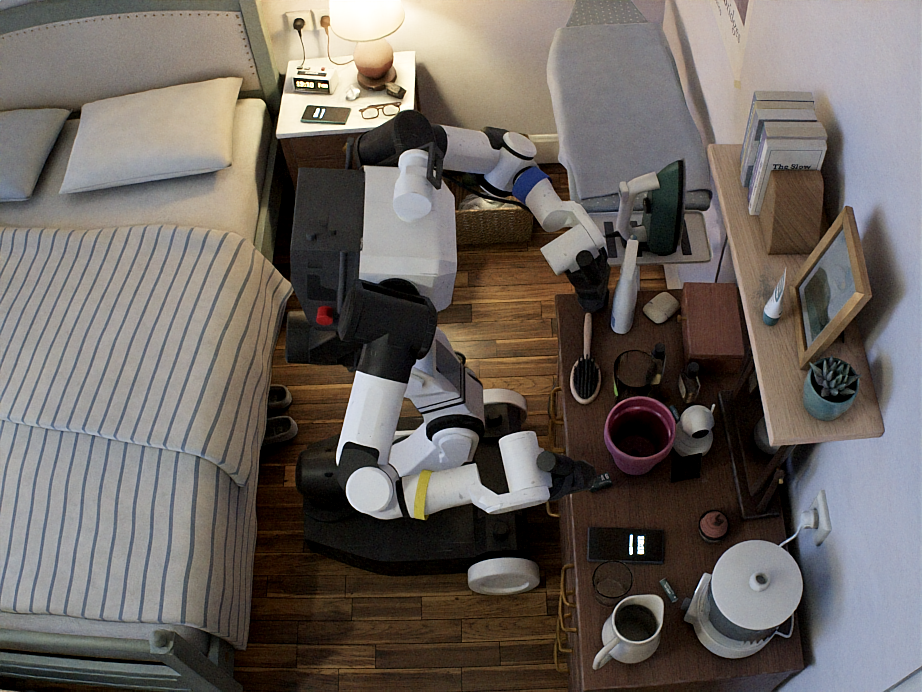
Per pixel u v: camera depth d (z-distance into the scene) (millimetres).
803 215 1502
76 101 3116
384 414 1579
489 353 3129
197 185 2895
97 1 2759
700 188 2314
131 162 2823
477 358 3121
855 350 1442
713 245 2546
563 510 2417
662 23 3024
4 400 2430
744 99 2096
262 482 2910
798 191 1482
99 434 2374
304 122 2921
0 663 2164
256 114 3082
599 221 2293
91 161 2828
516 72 3213
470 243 3373
